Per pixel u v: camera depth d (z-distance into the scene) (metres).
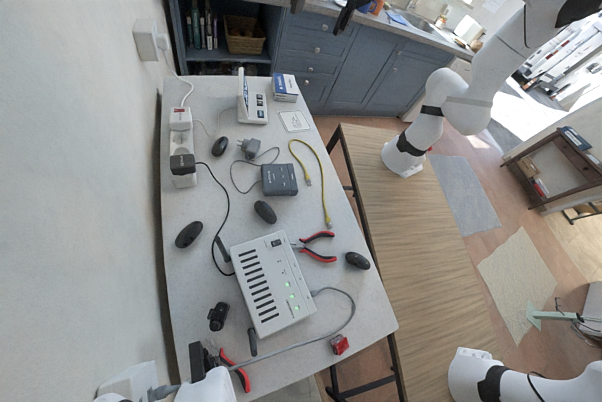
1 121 0.129
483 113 0.515
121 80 0.354
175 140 0.523
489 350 0.590
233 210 0.509
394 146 0.806
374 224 0.695
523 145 2.536
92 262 0.210
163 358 0.336
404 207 0.771
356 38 1.253
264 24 1.300
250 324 0.405
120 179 0.321
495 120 3.477
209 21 1.022
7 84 0.137
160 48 0.493
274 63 1.285
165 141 0.541
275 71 1.318
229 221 0.493
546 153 2.305
